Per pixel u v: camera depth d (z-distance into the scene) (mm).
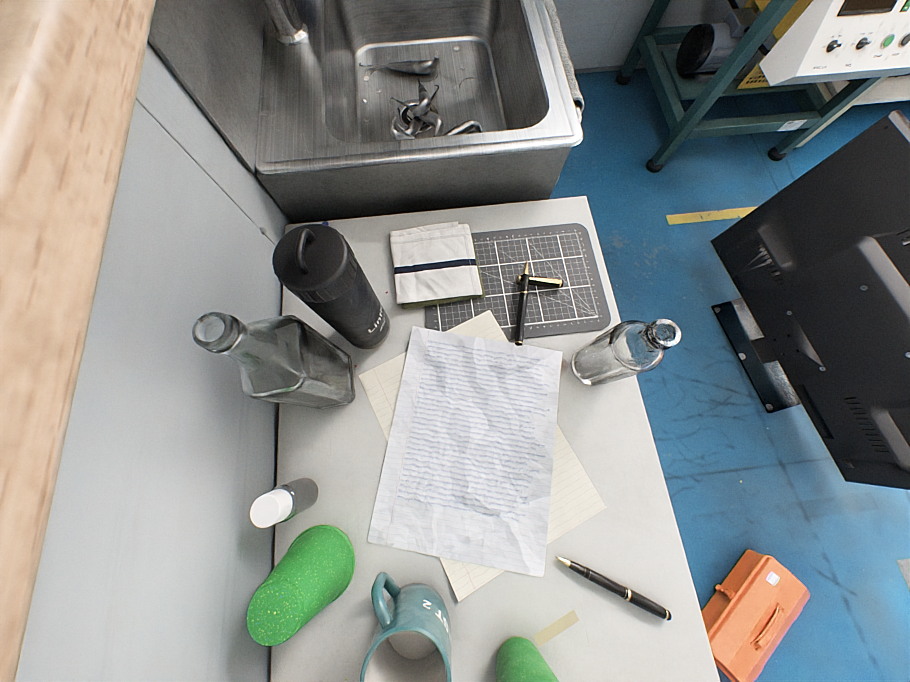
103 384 216
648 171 1463
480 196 522
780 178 1453
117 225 238
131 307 241
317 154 438
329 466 405
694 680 346
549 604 365
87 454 202
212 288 332
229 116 383
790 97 1589
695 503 1083
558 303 464
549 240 492
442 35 709
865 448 963
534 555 377
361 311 333
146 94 276
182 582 259
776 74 994
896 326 836
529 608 364
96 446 207
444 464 405
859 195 857
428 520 387
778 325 1112
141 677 219
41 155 51
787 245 1045
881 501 1086
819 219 950
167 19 300
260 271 429
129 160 253
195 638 266
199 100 333
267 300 439
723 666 886
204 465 296
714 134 1302
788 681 951
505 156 449
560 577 372
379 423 419
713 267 1329
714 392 1186
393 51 706
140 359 244
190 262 306
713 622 941
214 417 315
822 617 995
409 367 436
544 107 477
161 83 294
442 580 371
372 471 403
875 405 918
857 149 839
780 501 1085
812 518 1071
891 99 1336
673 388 1190
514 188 513
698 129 1270
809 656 968
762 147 1502
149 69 282
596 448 411
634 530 386
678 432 1147
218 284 342
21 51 51
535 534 383
